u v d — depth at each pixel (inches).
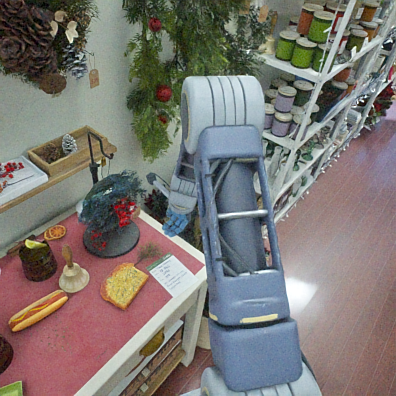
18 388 30.41
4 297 36.80
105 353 33.60
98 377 31.99
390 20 69.32
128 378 43.95
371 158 114.94
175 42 44.68
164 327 40.07
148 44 40.57
